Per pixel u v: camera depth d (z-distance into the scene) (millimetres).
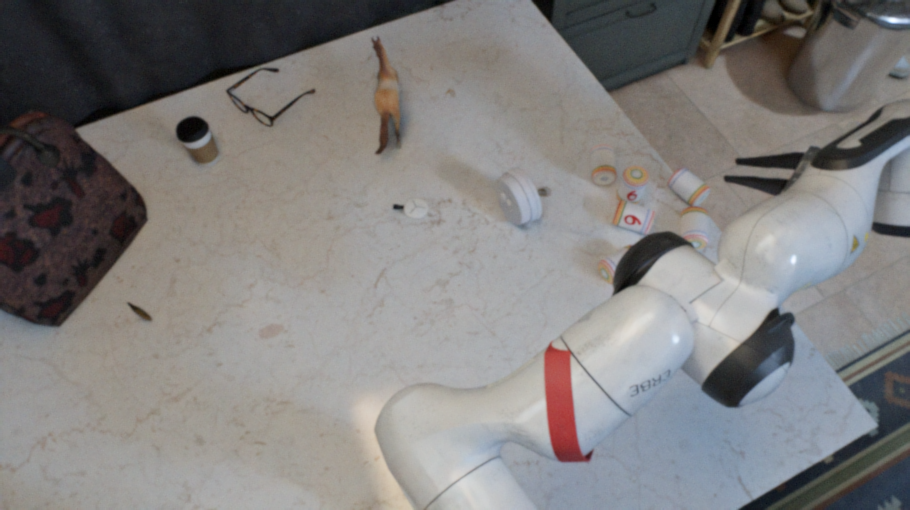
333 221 1254
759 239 636
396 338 1126
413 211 1249
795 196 677
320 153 1343
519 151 1336
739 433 1030
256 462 1020
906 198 796
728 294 652
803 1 2700
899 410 1932
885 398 1952
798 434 1027
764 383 623
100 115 2092
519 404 620
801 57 2514
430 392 684
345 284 1182
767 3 2679
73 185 1073
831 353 2037
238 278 1192
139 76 1388
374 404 1066
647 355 592
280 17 1412
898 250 2227
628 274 685
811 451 1013
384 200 1278
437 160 1327
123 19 1264
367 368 1098
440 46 1502
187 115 1405
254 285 1184
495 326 1134
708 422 1040
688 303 652
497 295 1165
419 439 649
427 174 1309
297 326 1140
